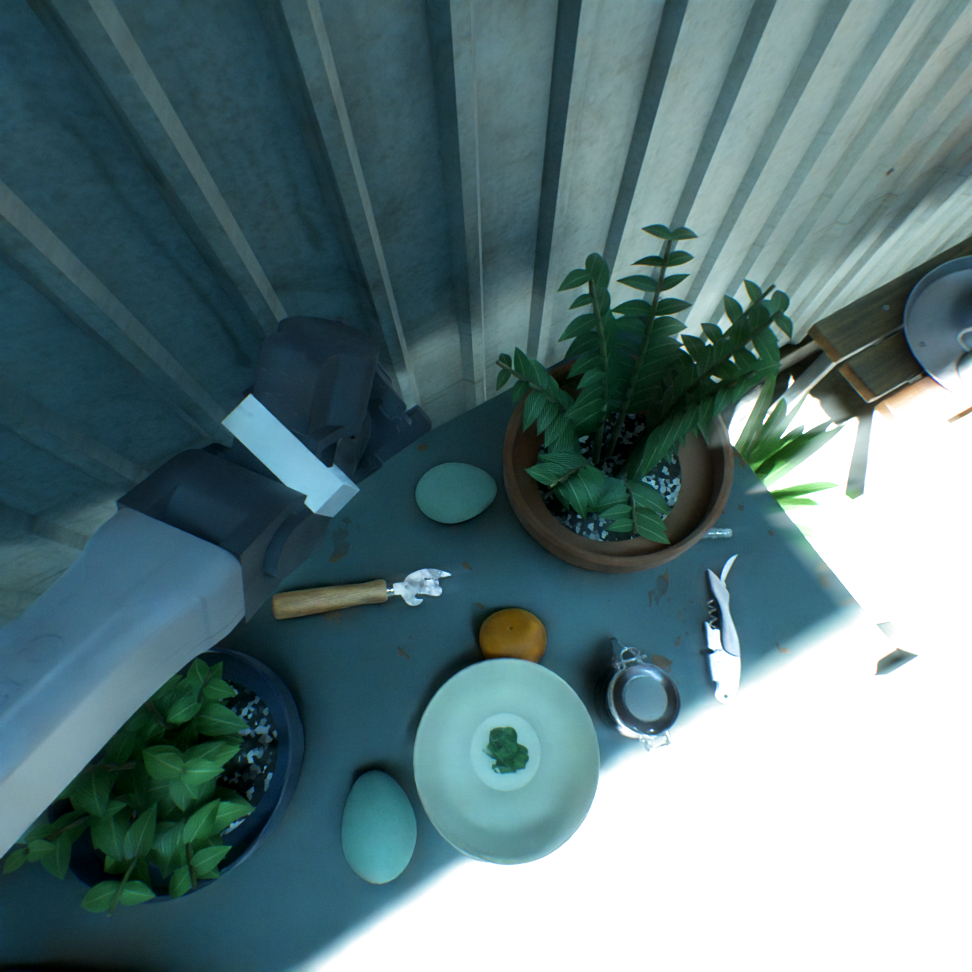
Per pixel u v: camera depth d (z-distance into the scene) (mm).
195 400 560
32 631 274
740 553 657
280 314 531
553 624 636
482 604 643
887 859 1326
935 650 1443
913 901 1306
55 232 392
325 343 374
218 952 561
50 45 320
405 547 662
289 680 623
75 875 466
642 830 1338
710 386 388
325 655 630
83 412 525
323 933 563
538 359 849
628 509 397
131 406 545
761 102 654
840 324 1177
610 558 502
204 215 414
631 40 497
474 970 1273
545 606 642
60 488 591
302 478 363
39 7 304
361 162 456
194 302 484
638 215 704
